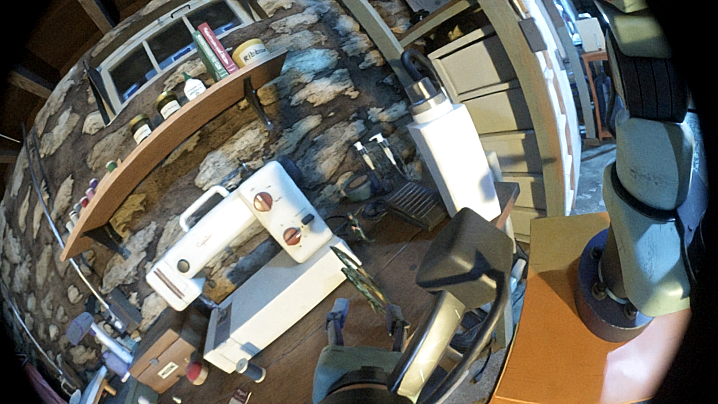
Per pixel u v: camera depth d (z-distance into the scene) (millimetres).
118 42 372
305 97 730
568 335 140
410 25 901
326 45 746
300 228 379
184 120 434
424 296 270
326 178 816
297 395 224
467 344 707
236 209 344
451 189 280
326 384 77
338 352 94
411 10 910
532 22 273
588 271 149
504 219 298
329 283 384
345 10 762
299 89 728
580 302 144
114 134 433
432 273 57
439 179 305
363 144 868
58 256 304
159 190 557
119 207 476
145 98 481
